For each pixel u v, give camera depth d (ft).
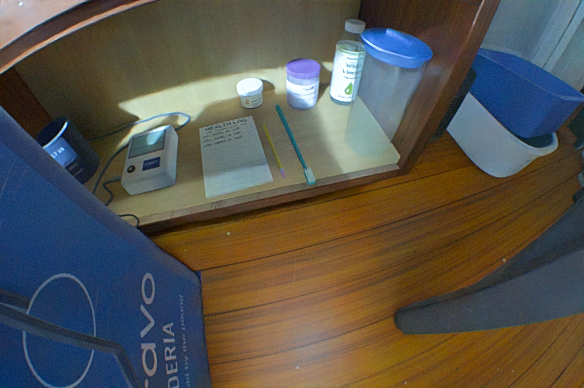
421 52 0.899
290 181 1.409
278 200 1.397
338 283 1.296
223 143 1.555
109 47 1.202
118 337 0.474
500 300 0.469
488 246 1.369
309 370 1.033
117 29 1.129
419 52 0.896
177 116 1.771
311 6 1.385
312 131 1.643
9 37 0.274
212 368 1.028
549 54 1.381
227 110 1.787
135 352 0.518
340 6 1.415
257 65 1.702
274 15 1.393
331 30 1.574
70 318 0.340
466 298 0.608
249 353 1.083
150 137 1.428
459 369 0.954
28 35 0.333
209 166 1.447
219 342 1.110
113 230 0.578
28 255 0.271
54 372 0.245
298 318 1.191
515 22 1.771
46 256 0.316
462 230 1.450
